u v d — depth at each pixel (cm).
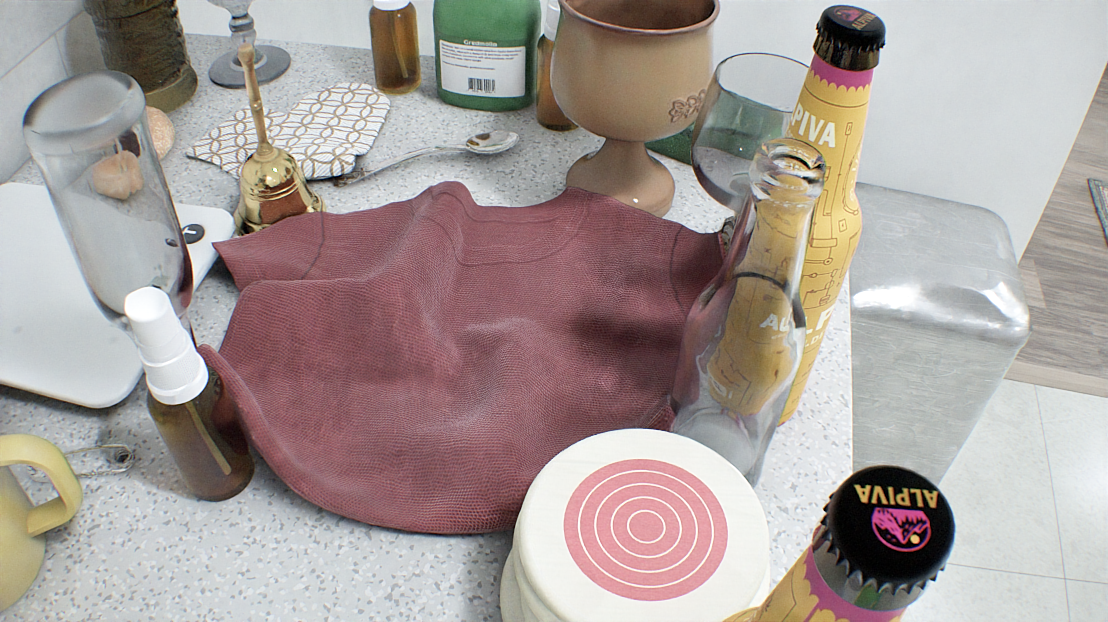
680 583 32.1
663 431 37.4
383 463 42.3
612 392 46.6
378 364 46.8
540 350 47.6
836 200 35.3
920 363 110.1
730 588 31.9
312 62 71.8
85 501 40.6
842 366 49.0
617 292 51.8
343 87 68.2
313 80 69.7
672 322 50.8
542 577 32.1
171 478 42.0
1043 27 106.0
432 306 49.4
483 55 62.8
